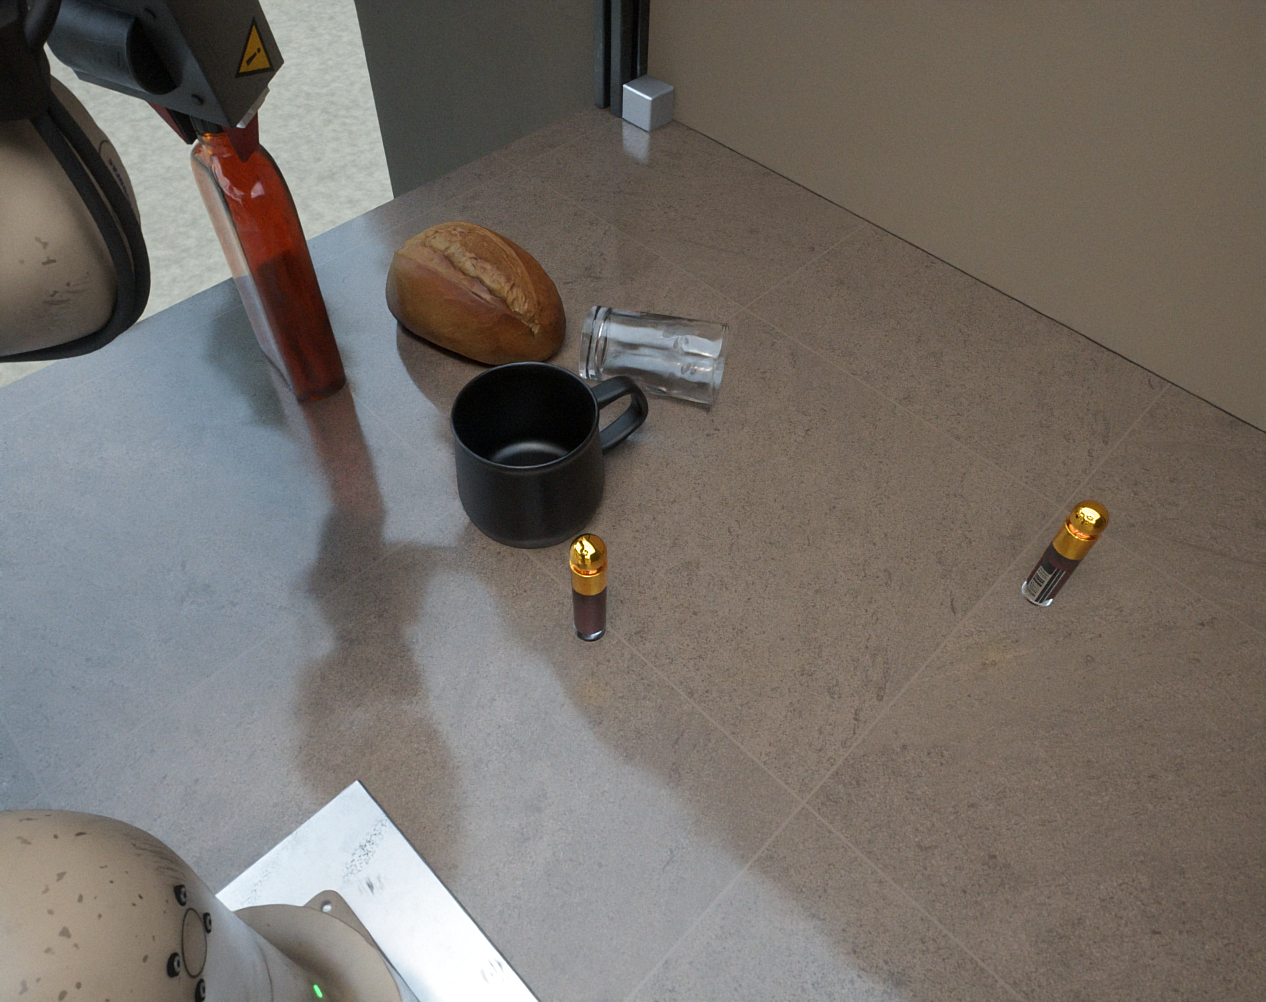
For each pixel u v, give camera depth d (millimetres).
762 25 778
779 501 604
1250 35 533
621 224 800
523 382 575
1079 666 530
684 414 654
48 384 661
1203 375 664
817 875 452
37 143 221
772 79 802
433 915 428
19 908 168
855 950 430
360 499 598
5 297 227
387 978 343
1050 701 515
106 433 631
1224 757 495
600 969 423
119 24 416
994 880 452
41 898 171
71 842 185
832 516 597
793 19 752
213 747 488
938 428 650
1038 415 661
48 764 480
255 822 463
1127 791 482
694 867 453
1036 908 444
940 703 513
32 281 228
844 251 782
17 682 509
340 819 455
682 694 514
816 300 739
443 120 1453
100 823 199
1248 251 597
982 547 584
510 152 872
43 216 223
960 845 463
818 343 705
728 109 858
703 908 441
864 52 721
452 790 476
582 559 469
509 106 1301
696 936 433
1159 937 436
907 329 718
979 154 698
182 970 190
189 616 539
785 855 458
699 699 512
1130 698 517
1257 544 590
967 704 513
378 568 564
